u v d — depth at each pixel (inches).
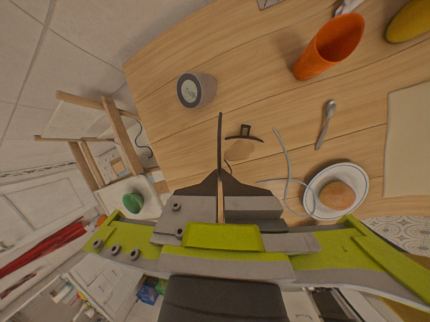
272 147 10.86
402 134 7.48
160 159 14.43
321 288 8.37
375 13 6.37
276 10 7.52
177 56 10.60
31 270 41.25
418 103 6.83
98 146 42.60
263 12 7.80
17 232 37.53
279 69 8.90
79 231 60.80
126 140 14.55
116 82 15.82
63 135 14.77
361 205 9.83
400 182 8.30
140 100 12.99
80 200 62.97
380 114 7.58
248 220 2.50
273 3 7.32
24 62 8.28
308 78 8.01
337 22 5.04
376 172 8.72
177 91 9.56
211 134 12.00
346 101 8.09
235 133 11.38
